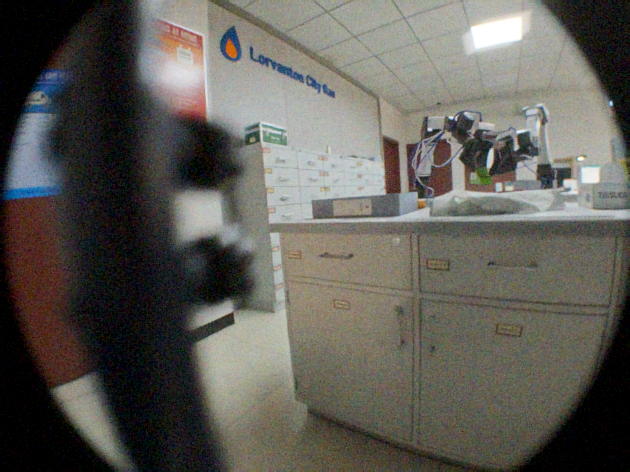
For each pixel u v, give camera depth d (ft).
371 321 2.857
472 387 2.337
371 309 2.841
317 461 2.920
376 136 16.541
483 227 2.096
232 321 6.856
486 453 2.289
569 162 16.018
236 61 7.804
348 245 2.903
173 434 0.283
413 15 8.705
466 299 2.304
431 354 2.428
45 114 4.062
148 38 0.279
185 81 5.789
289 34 9.601
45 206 4.181
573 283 1.831
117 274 0.253
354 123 14.137
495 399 2.226
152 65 0.288
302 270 3.305
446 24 9.237
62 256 0.249
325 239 3.060
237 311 7.736
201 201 6.222
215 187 0.399
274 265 7.272
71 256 0.244
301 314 3.402
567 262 1.846
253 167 7.190
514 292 2.082
